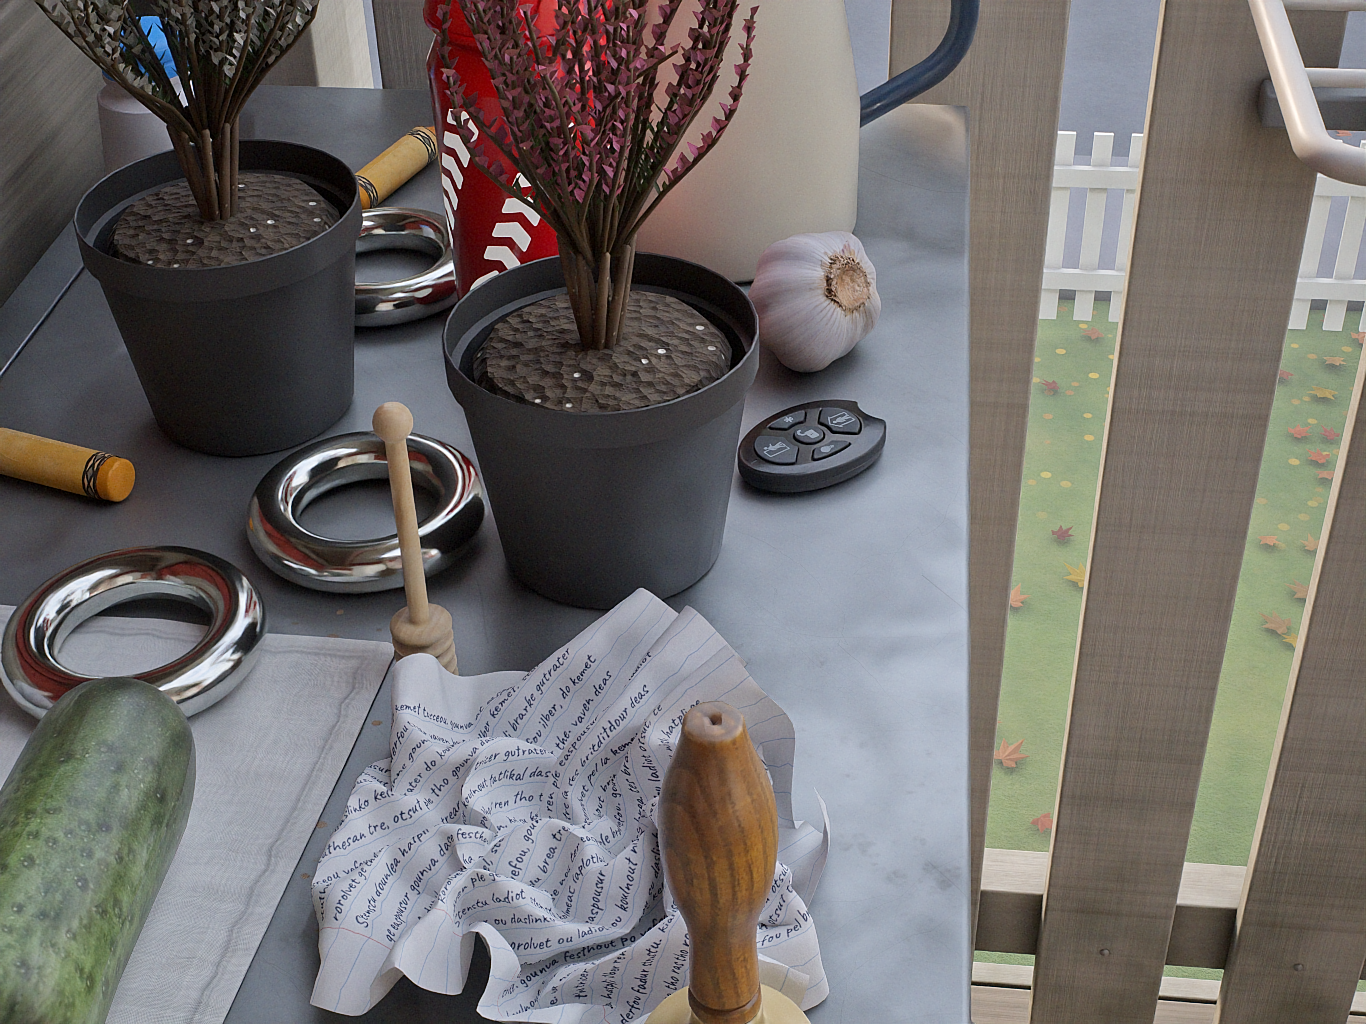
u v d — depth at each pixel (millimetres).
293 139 974
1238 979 1432
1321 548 1199
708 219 821
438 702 600
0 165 836
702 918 404
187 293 683
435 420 762
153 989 531
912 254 862
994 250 1091
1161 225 1069
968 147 951
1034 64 1022
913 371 783
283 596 673
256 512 684
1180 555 1204
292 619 663
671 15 585
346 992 512
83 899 502
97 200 735
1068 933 1424
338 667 640
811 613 659
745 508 709
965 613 658
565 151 558
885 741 607
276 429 737
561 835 545
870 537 693
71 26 899
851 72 831
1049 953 1440
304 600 671
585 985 514
